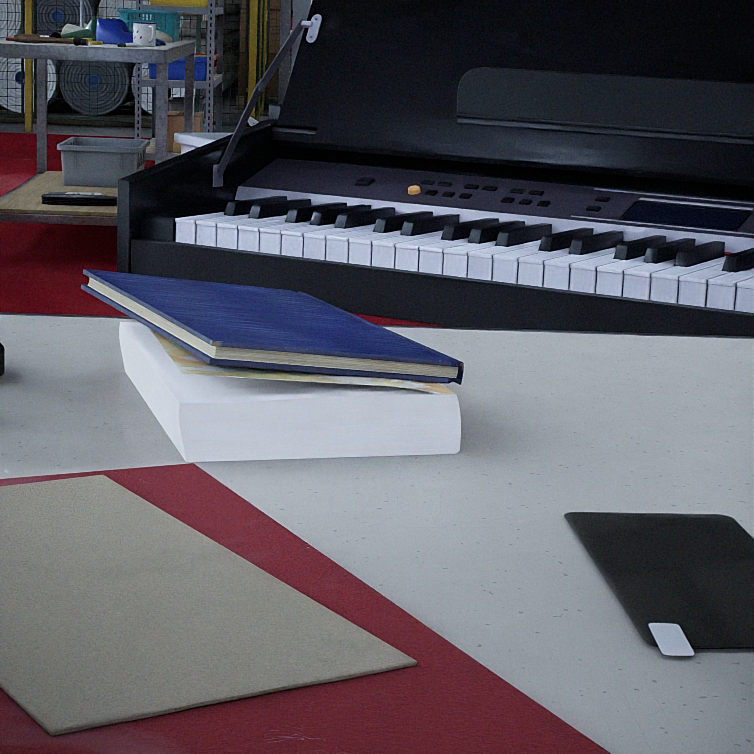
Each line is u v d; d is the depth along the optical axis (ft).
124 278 3.061
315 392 2.647
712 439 2.857
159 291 2.974
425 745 1.595
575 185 6.099
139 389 3.013
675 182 5.954
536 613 1.989
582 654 1.867
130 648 1.785
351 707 1.674
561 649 1.879
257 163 6.592
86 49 20.799
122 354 3.176
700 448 2.793
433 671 1.774
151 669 1.731
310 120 6.557
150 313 2.819
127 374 3.161
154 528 2.194
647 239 5.543
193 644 1.803
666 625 1.950
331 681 1.734
